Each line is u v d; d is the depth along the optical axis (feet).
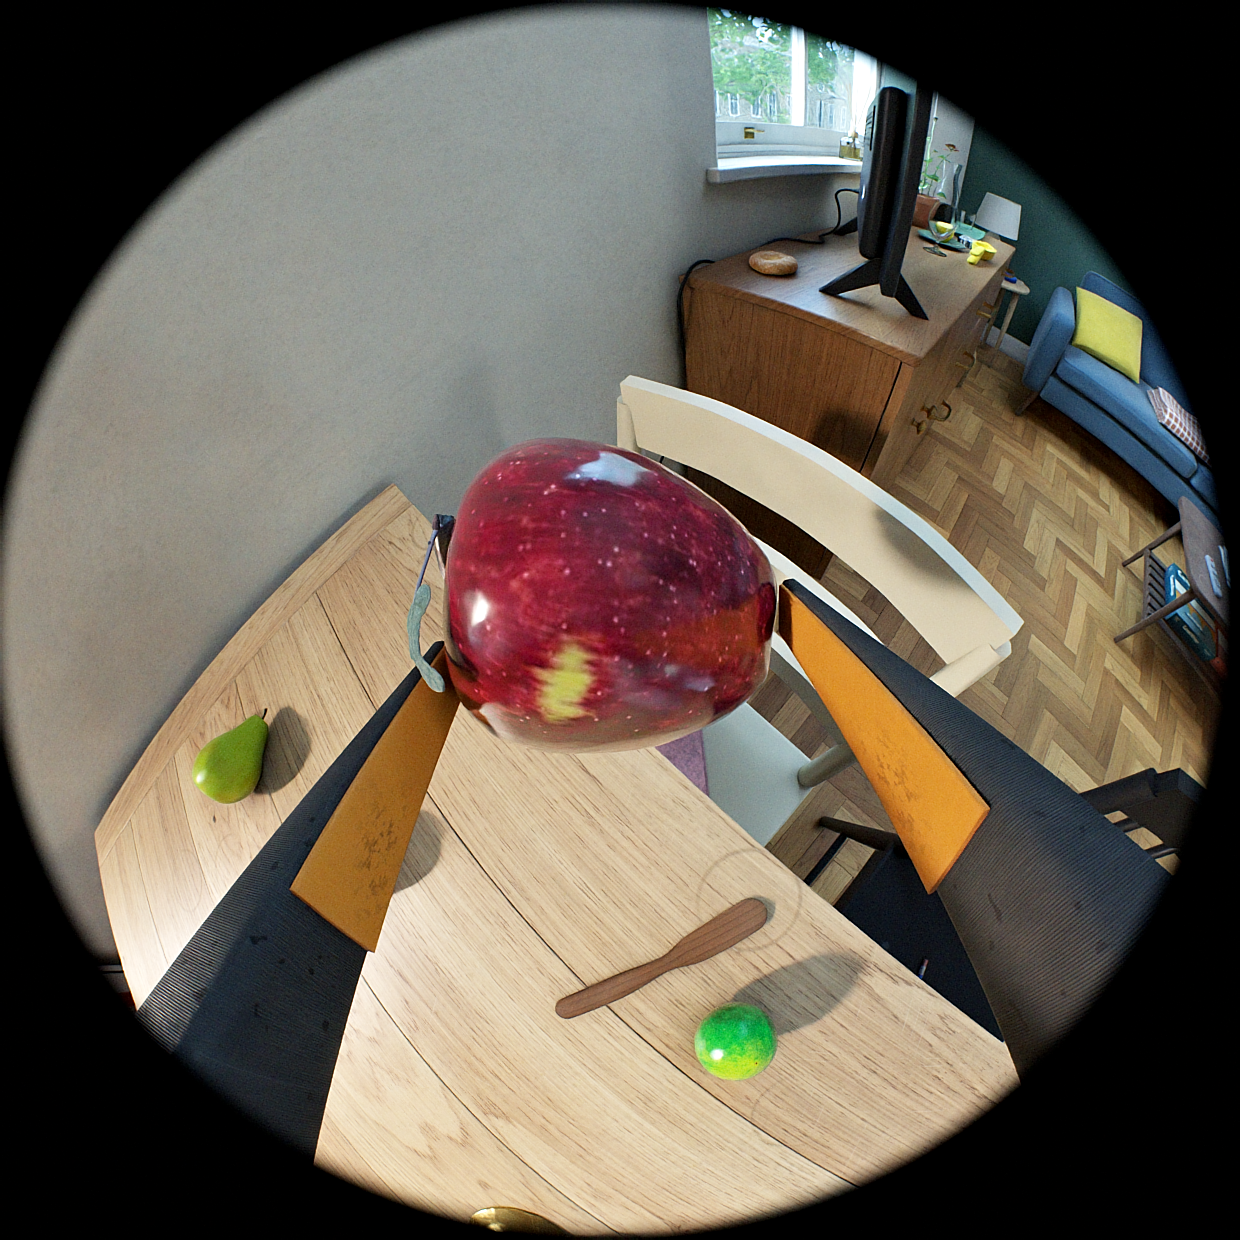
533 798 0.966
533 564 0.214
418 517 1.477
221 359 0.873
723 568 0.257
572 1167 0.490
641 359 2.287
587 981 0.747
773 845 2.843
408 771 0.232
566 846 0.903
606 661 0.224
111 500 0.795
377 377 1.350
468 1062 0.658
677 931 0.778
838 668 0.220
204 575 1.236
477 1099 0.603
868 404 1.735
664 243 1.766
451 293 1.316
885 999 0.605
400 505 1.532
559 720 0.240
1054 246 3.096
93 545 0.796
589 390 2.188
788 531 2.956
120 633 1.010
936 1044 0.507
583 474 0.231
